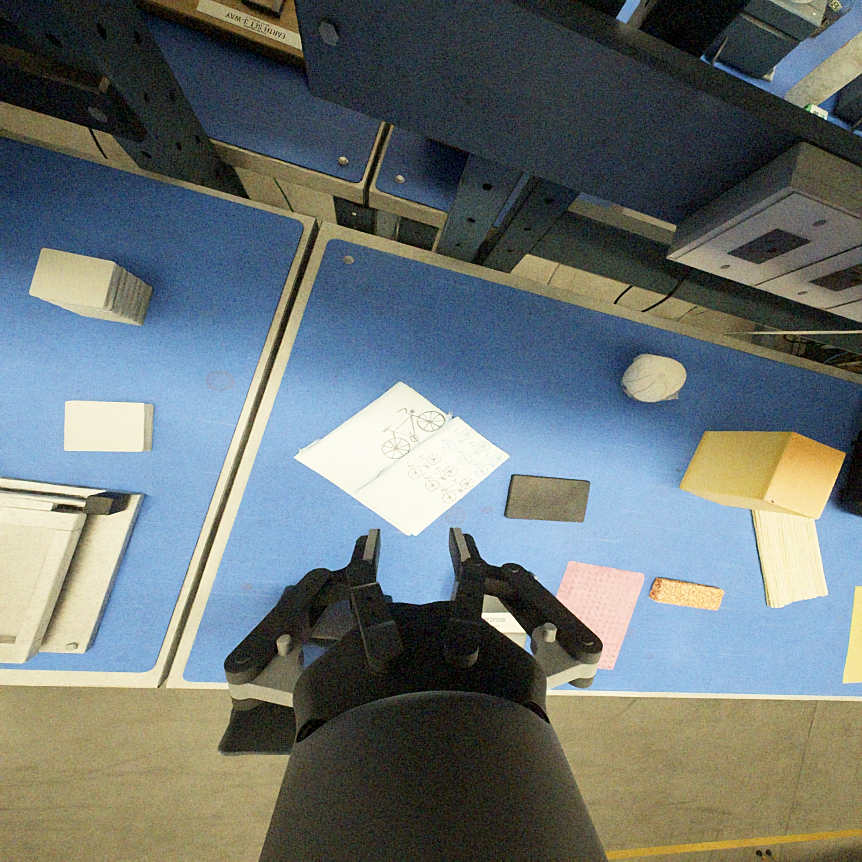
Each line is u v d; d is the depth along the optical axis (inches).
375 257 16.16
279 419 15.37
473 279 17.15
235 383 14.99
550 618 5.25
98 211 13.91
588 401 18.52
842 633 22.47
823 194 8.33
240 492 15.15
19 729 43.08
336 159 17.27
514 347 17.63
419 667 4.36
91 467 13.94
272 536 15.36
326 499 15.81
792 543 21.16
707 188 9.99
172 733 46.54
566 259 18.65
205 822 47.46
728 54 21.36
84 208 13.82
